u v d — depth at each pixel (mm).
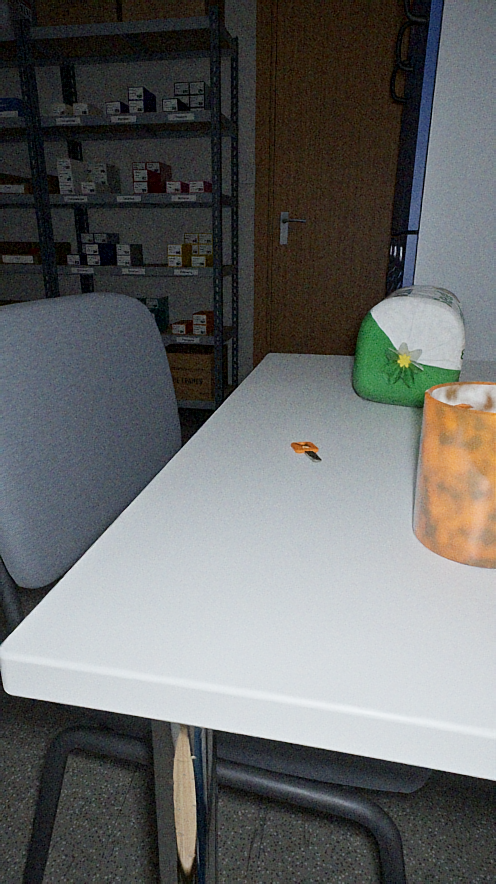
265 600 307
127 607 301
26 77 2649
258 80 2816
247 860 900
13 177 3056
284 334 3208
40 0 2572
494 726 229
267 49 2767
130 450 801
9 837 935
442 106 1004
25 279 3421
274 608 300
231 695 247
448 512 334
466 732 228
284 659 264
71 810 977
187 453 521
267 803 988
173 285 3247
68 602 305
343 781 551
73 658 264
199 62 2857
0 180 2954
